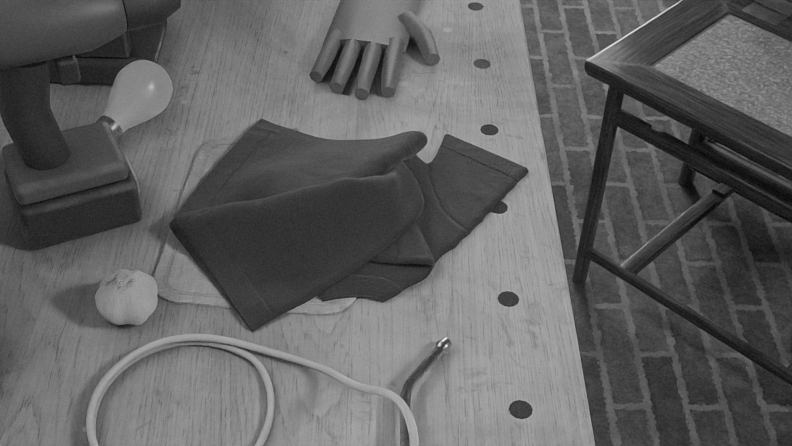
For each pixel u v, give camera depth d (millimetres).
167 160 1078
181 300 936
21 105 900
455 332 922
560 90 2717
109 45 1130
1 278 953
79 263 969
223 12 1280
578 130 2599
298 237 951
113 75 1152
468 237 1009
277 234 954
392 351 905
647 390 2024
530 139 1120
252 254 958
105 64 1144
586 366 2062
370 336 916
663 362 2075
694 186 2460
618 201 2414
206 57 1211
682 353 2093
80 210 968
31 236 963
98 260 972
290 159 1052
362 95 1156
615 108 1929
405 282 952
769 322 2160
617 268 2121
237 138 1102
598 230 2343
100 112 1131
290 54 1220
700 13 2032
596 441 1935
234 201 1018
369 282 950
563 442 842
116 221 993
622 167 2502
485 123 1138
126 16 892
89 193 965
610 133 1966
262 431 835
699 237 2336
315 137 1101
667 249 2305
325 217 955
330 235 955
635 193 2436
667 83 1862
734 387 2035
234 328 918
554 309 945
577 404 870
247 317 920
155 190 1044
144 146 1093
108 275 959
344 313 934
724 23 2012
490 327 928
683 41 1960
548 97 2694
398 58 1191
